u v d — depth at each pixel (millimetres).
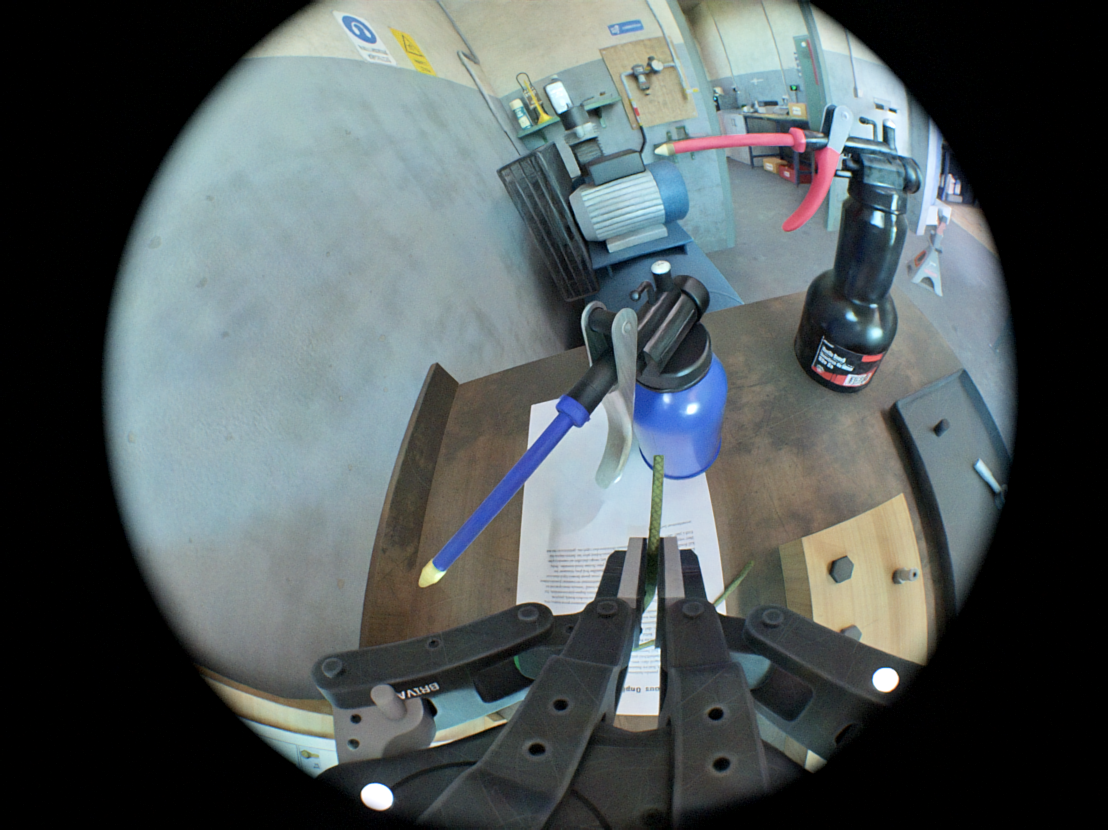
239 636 53
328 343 212
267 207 135
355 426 228
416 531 247
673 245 610
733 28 1151
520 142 1181
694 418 128
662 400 131
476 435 307
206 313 93
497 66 845
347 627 141
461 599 193
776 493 150
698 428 132
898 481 97
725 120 2579
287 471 150
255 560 97
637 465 212
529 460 89
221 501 88
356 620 153
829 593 72
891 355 142
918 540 65
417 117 367
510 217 769
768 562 127
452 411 353
